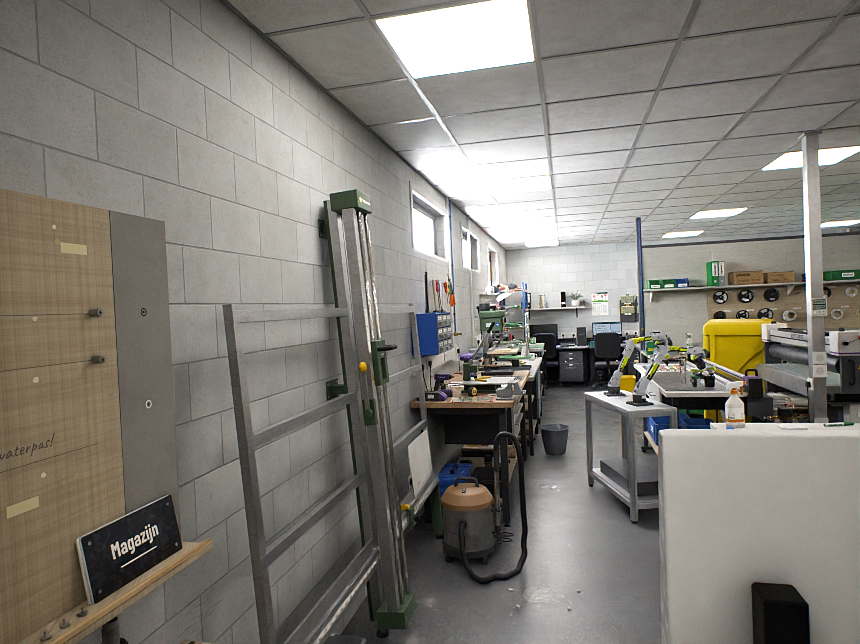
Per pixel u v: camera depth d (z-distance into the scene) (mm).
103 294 1373
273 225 2301
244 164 2107
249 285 2108
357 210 2687
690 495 602
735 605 595
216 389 1886
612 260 11050
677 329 7648
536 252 11383
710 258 7529
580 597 3046
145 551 1434
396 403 3842
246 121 2132
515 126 3555
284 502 2301
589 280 11161
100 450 1346
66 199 1343
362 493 2720
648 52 2571
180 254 1735
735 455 591
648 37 2424
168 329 1592
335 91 2864
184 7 1800
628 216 7605
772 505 584
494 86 2889
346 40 2333
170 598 1635
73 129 1370
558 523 4081
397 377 3363
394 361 3835
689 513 603
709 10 2217
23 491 1153
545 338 10484
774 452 583
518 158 4335
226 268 1969
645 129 3737
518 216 7190
